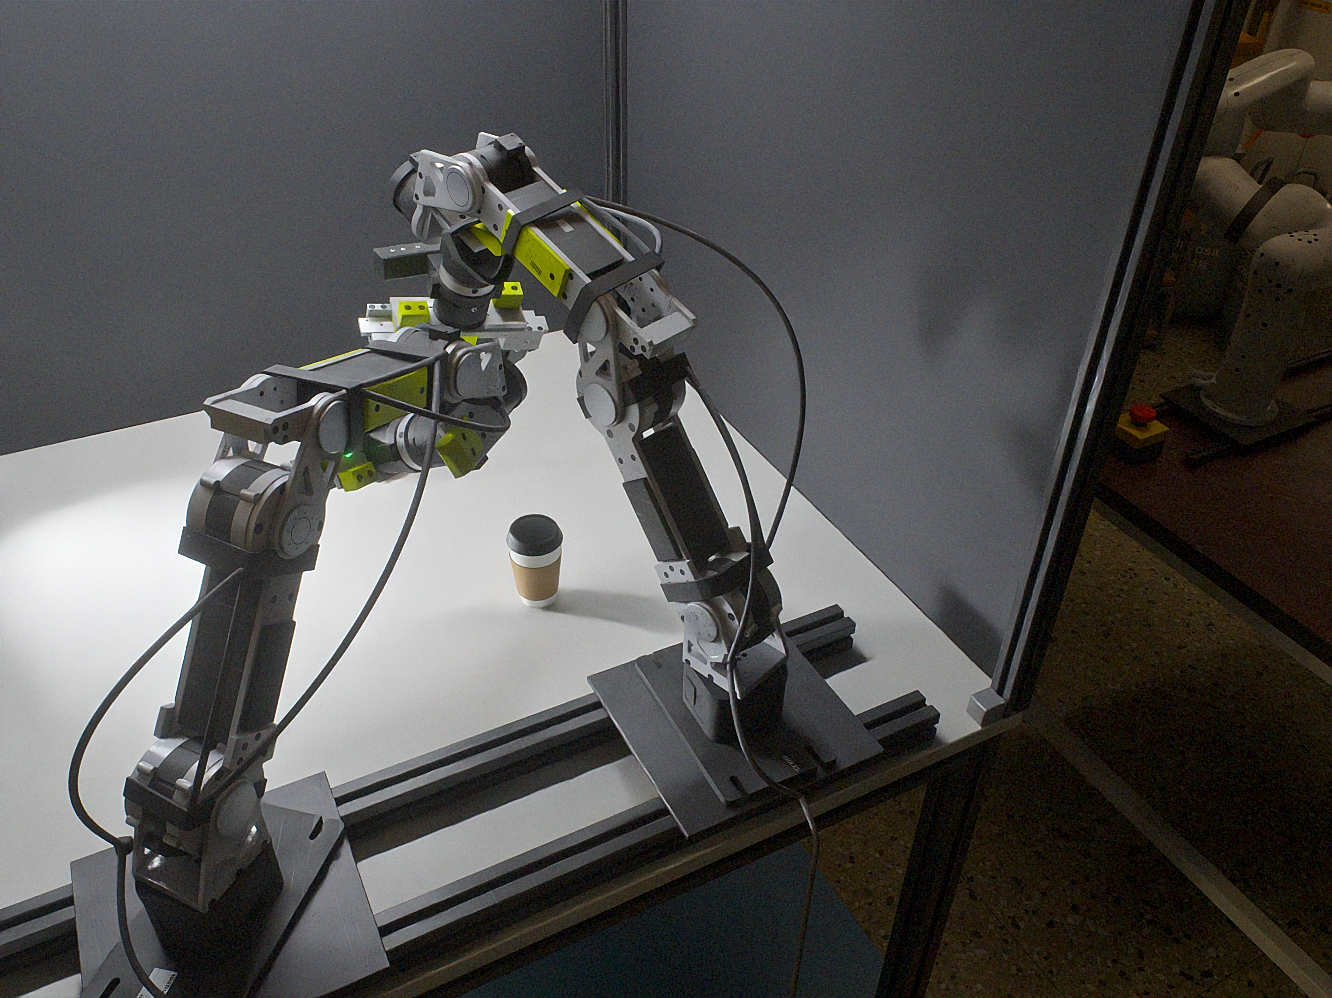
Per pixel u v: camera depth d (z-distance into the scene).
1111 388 0.968
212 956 0.909
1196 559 1.638
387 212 1.646
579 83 1.677
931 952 1.498
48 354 1.531
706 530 1.051
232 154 1.501
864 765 1.140
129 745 1.157
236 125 1.484
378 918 0.957
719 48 1.419
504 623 1.314
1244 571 1.593
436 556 1.411
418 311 1.125
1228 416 1.863
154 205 1.490
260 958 0.909
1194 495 1.740
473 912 0.963
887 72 1.140
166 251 1.529
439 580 1.374
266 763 1.140
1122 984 1.885
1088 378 0.968
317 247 1.625
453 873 1.039
